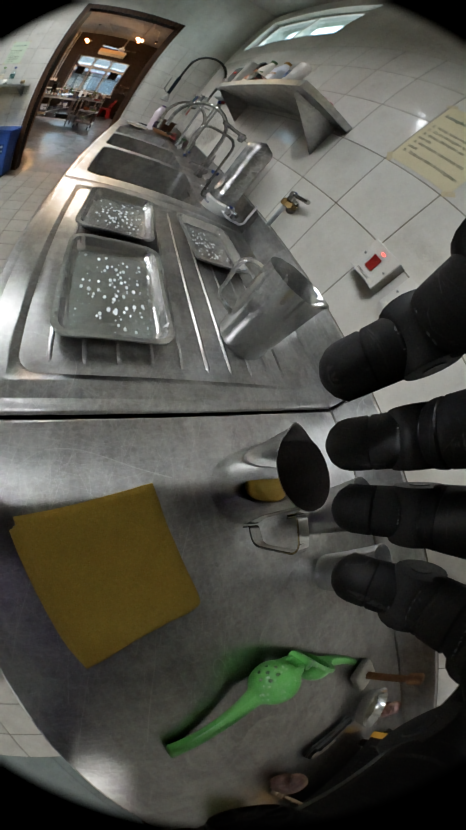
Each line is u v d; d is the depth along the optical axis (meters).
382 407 0.453
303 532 0.205
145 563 0.192
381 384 0.070
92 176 0.450
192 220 0.587
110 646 0.130
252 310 0.364
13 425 0.181
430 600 0.052
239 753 0.095
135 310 0.341
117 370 0.286
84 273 0.312
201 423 0.317
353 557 0.091
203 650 0.178
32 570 0.131
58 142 2.056
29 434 0.189
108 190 0.428
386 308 0.064
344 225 0.488
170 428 0.288
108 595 0.158
